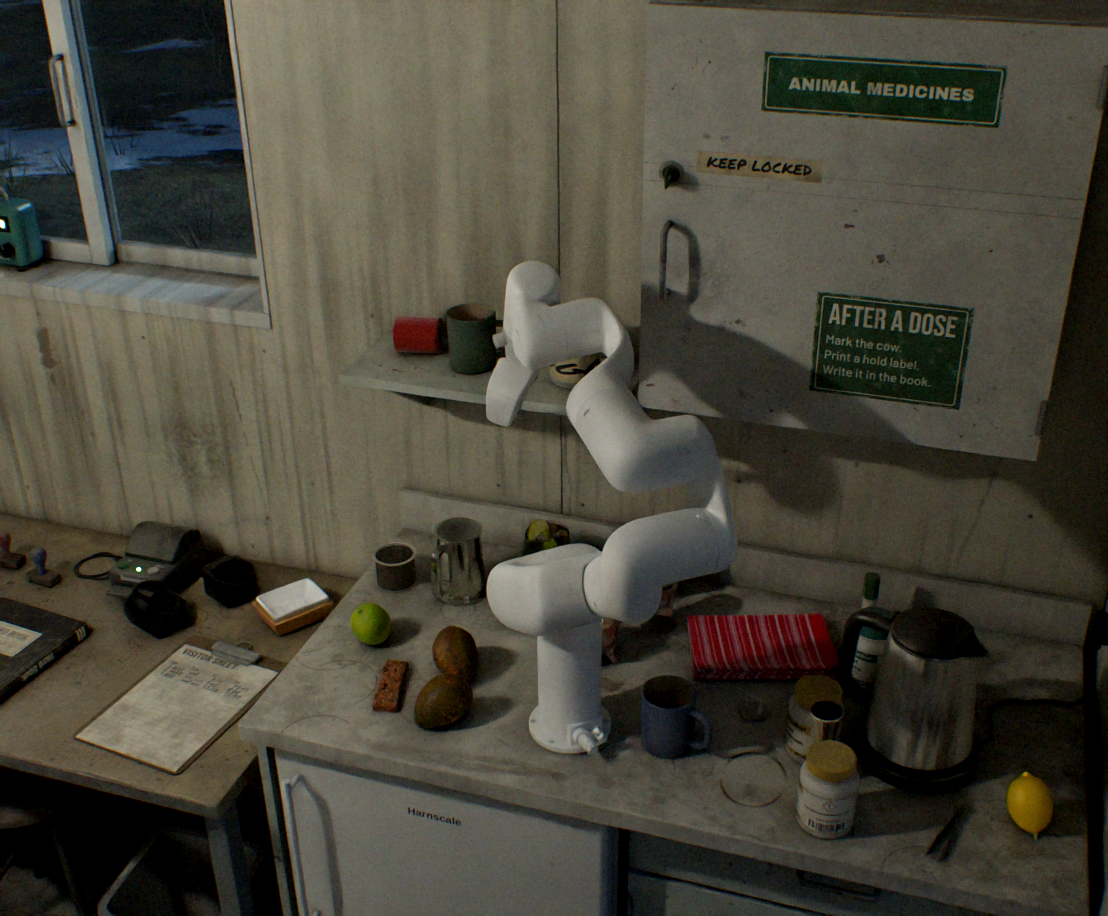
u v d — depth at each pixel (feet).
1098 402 6.510
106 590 8.487
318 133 7.166
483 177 6.981
